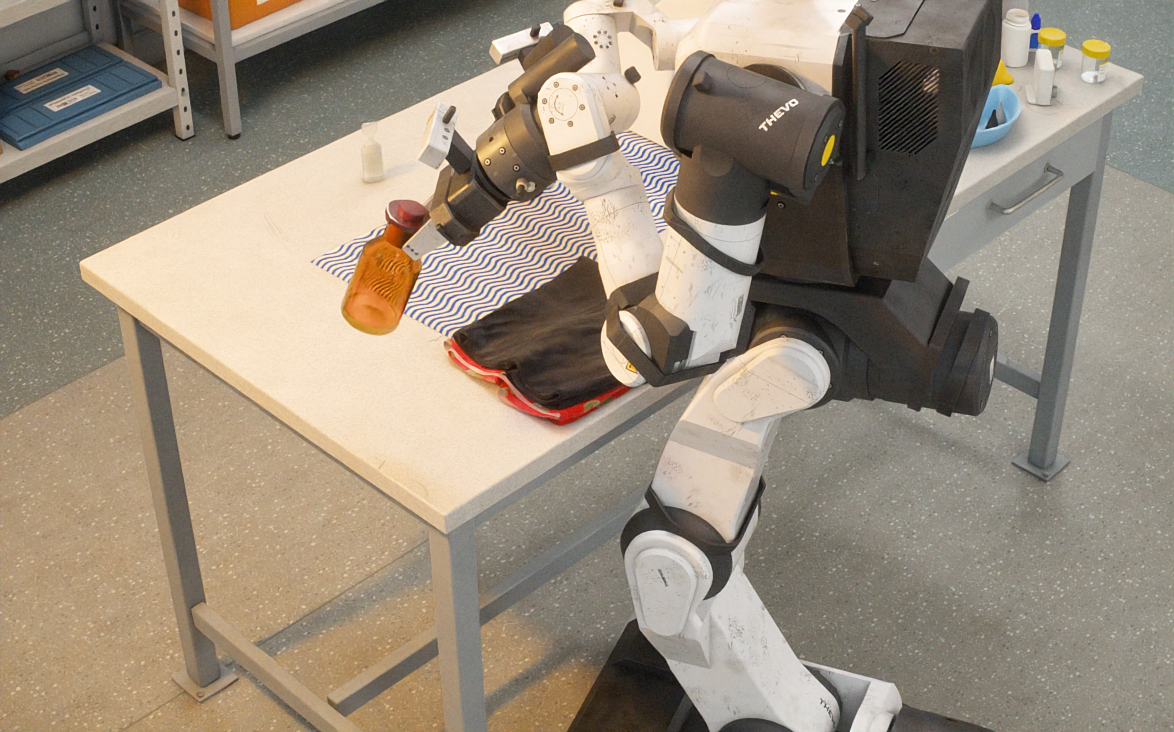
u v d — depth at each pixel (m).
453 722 2.366
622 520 3.054
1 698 2.937
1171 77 4.696
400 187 2.667
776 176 1.725
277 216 2.606
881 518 3.307
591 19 2.341
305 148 4.382
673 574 2.285
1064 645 3.040
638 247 1.933
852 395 2.105
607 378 2.244
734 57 1.829
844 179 1.874
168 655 3.026
